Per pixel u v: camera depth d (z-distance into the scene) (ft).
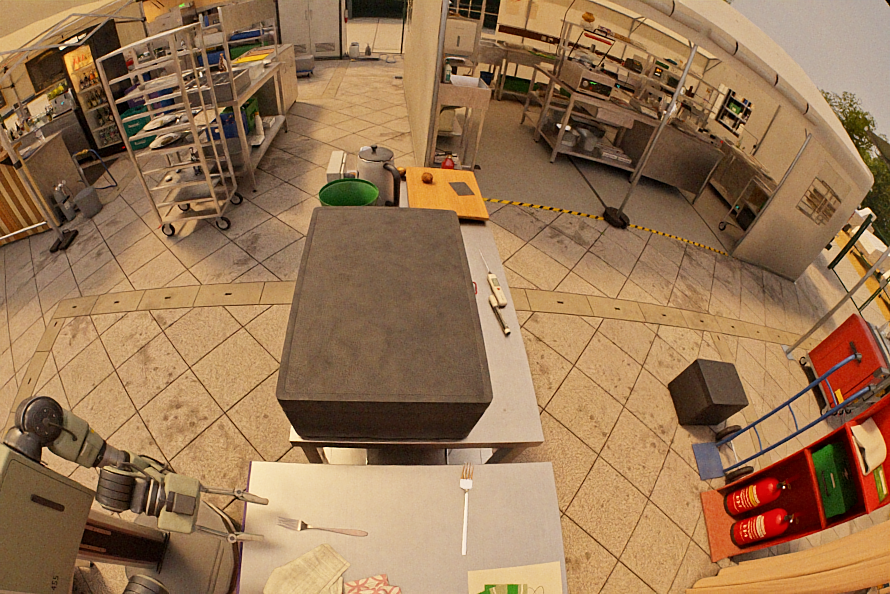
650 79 8.102
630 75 12.786
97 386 5.904
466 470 2.469
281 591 2.012
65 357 6.217
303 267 2.594
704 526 4.886
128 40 8.592
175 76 5.249
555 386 6.255
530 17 11.590
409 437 2.592
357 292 2.485
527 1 10.784
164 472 2.433
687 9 3.173
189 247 7.884
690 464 5.505
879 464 1.774
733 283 8.598
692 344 7.016
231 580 3.782
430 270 2.623
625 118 8.769
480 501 2.411
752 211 8.385
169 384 6.018
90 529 2.564
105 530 2.782
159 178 9.900
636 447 5.684
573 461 5.551
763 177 8.821
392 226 2.879
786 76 3.432
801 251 8.055
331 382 2.127
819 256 12.738
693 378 5.558
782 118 7.306
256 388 6.027
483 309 3.268
